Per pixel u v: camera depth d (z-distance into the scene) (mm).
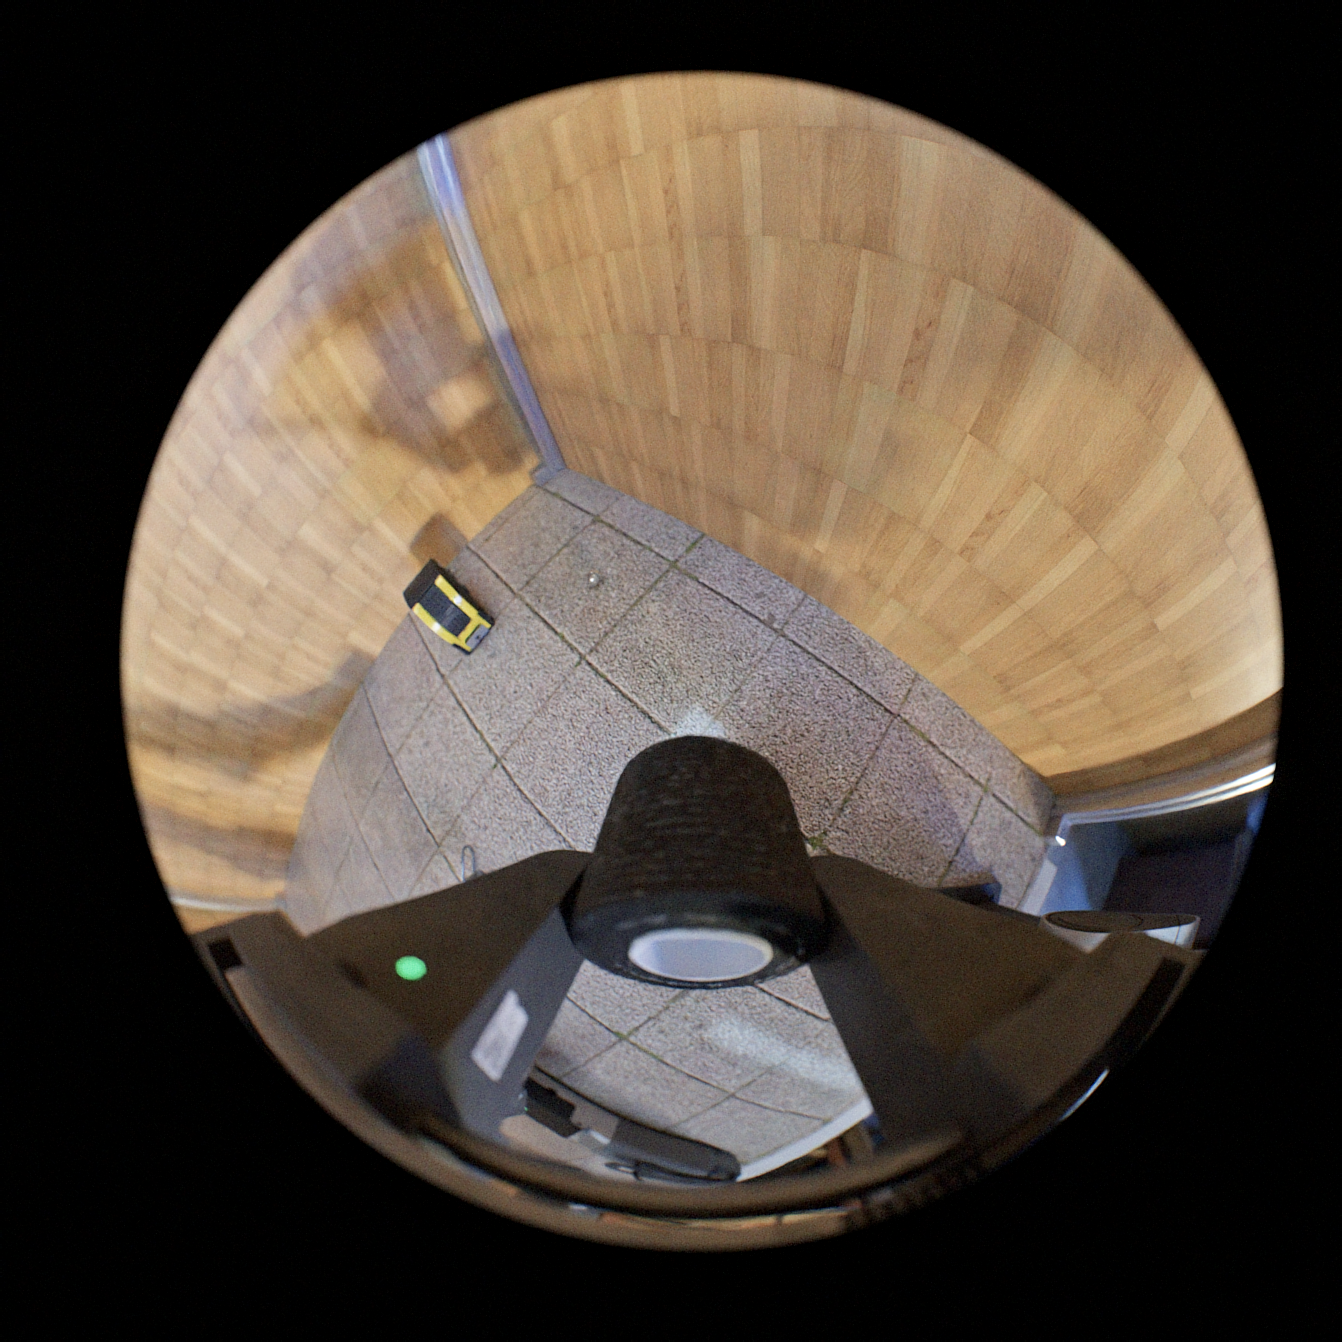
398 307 75
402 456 176
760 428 148
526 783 202
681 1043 126
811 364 100
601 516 285
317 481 114
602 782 200
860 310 67
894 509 135
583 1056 118
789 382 114
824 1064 108
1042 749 151
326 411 87
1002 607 122
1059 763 142
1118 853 522
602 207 51
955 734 193
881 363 81
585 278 100
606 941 51
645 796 70
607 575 258
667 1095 102
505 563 275
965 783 179
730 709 213
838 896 57
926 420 89
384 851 178
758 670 221
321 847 171
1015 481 77
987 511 97
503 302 131
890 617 195
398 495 194
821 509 168
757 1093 100
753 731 207
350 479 143
